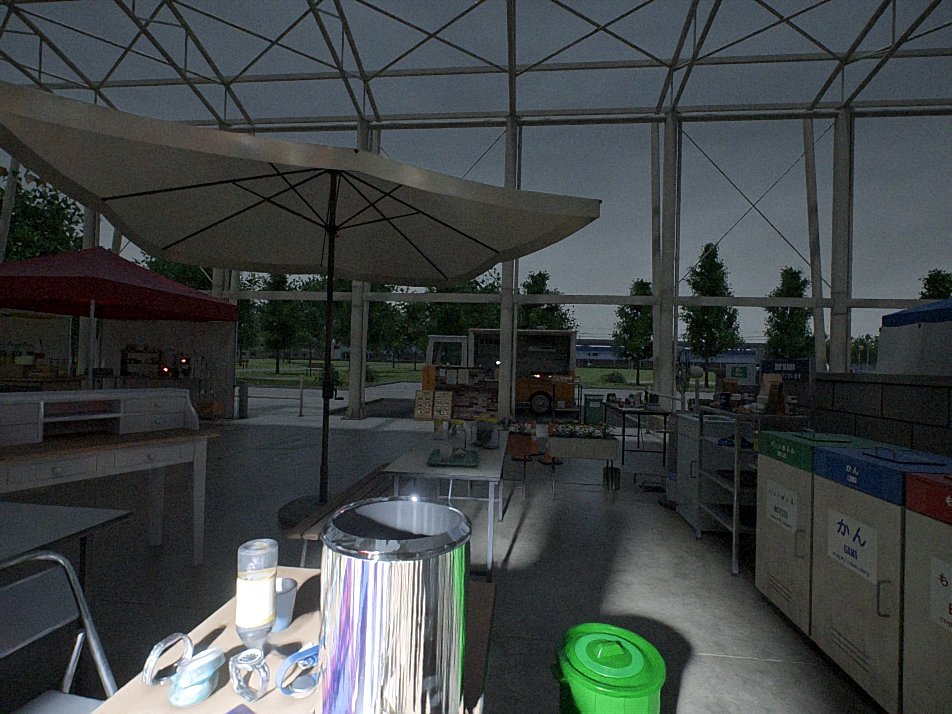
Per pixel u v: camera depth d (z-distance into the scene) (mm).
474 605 1009
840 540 1809
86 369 8643
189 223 3889
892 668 1544
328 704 611
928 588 1418
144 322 9154
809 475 2013
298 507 3456
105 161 2532
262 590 784
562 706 1299
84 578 1504
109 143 2385
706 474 3112
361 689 588
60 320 9318
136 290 6548
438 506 797
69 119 1789
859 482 1716
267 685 710
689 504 3516
